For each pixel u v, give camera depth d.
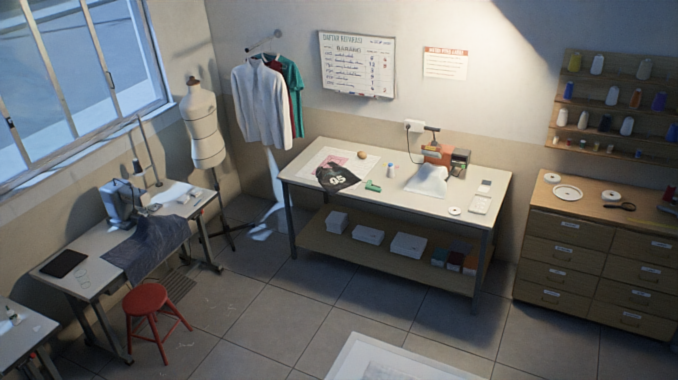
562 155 3.322
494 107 3.363
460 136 3.595
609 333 3.346
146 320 3.682
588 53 2.904
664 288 2.977
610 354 3.208
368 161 3.782
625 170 3.184
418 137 3.762
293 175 3.676
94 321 3.690
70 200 3.287
